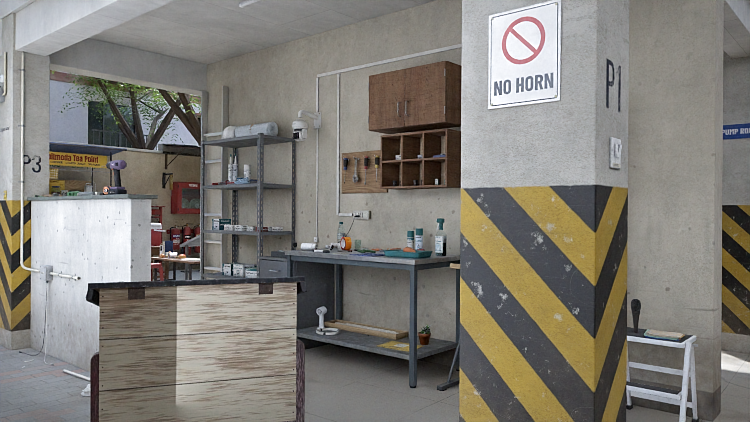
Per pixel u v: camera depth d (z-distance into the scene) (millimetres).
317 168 5188
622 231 1834
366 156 4741
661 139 3355
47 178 4902
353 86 4920
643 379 3414
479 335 1906
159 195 10959
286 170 5472
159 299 2315
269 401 2461
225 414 2401
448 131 4057
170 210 11129
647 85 3405
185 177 11364
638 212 3435
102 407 2248
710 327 3190
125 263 3756
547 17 1754
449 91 4045
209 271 6281
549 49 1750
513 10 1827
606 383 1735
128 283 2268
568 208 1714
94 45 5429
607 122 1728
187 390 2352
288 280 2474
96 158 9252
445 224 4315
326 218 5125
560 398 1728
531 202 1790
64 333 4368
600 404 1699
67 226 4339
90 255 4087
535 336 1780
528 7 1794
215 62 6221
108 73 5528
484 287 1895
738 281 4794
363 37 4848
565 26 1722
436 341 4216
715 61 3180
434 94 4068
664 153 3344
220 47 5671
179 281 2330
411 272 3762
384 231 4695
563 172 1724
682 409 2855
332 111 5081
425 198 4433
